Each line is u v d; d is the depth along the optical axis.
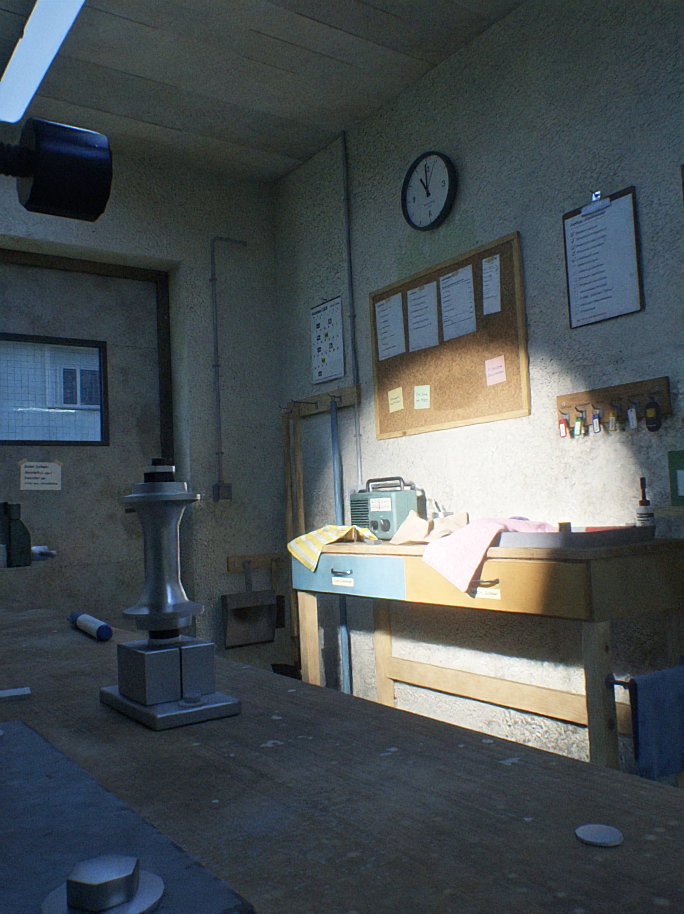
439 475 2.585
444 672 2.516
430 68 2.608
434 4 2.277
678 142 1.888
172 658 0.425
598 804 0.274
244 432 3.306
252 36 2.387
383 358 2.805
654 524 1.903
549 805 0.275
